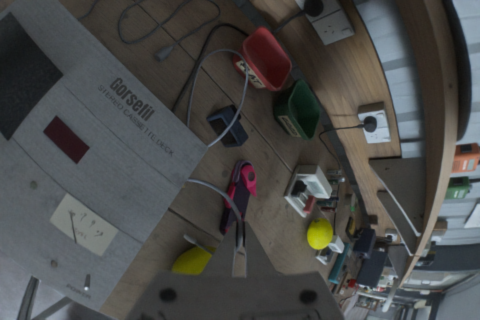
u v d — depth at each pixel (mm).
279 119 412
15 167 117
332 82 441
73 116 153
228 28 379
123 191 174
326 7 281
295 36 404
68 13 145
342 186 632
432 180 201
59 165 142
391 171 444
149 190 188
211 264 107
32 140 129
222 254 120
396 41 292
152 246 262
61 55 145
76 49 154
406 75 330
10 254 98
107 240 159
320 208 526
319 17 307
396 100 400
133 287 236
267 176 402
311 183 432
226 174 346
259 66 413
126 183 176
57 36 141
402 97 381
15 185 115
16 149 119
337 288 657
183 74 315
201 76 333
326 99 493
